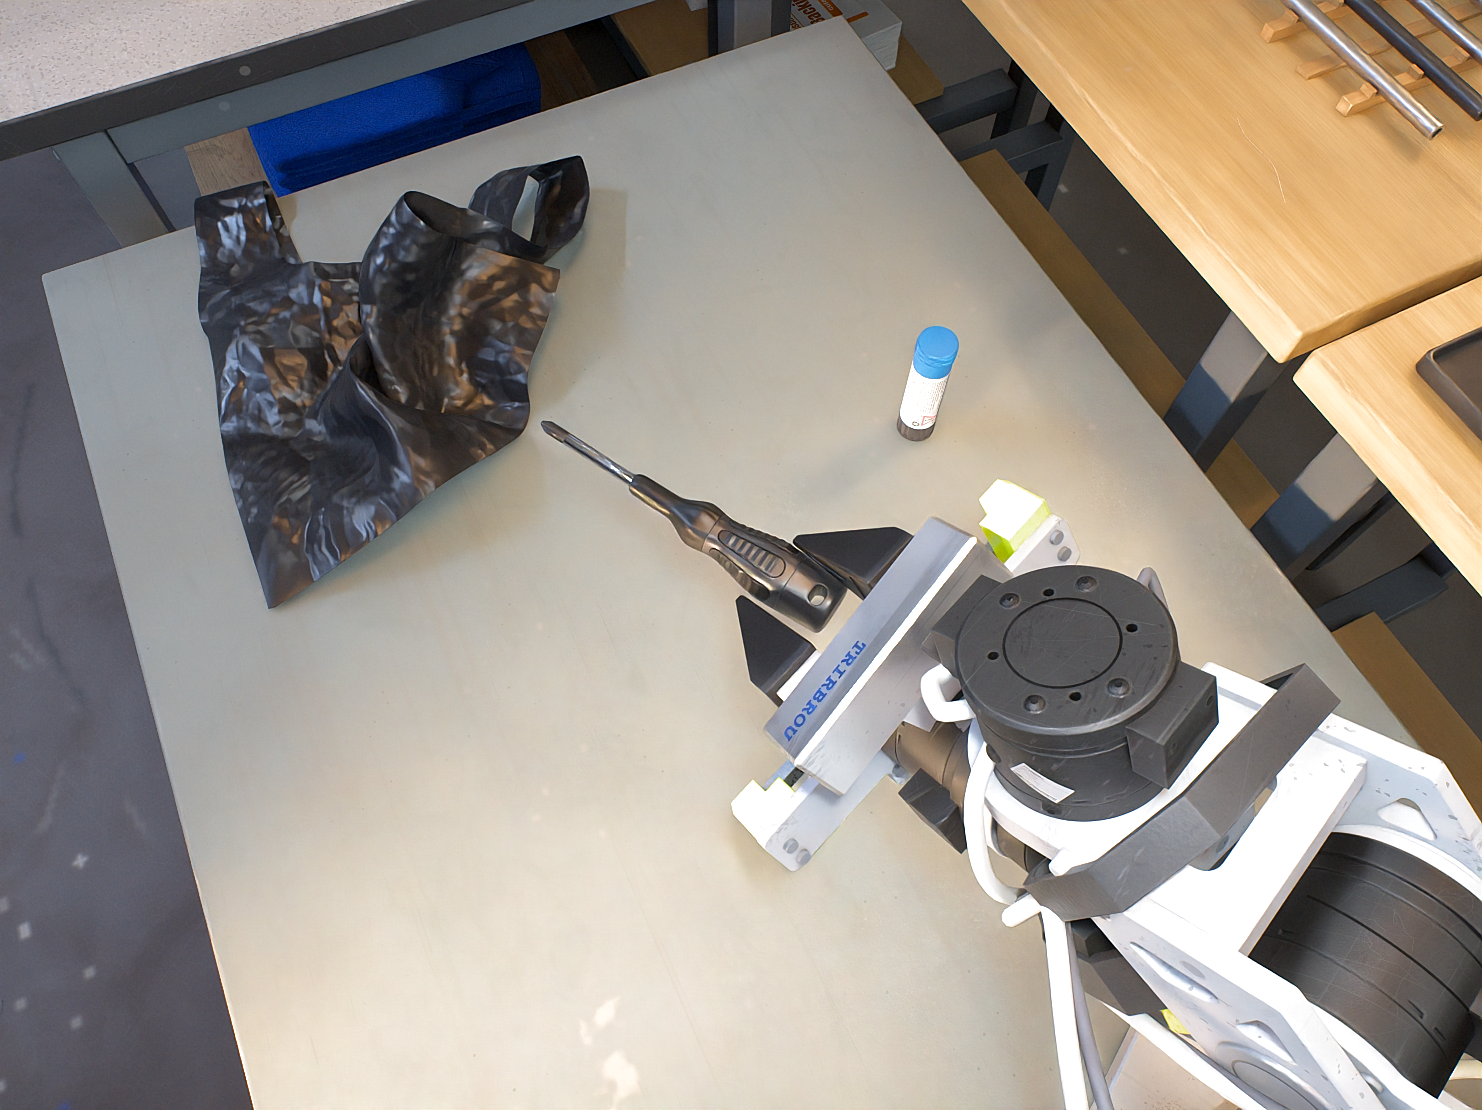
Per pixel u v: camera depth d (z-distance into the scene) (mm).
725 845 622
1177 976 284
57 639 1511
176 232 828
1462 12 768
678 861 618
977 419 756
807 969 593
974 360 779
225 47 805
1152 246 1854
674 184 854
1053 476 736
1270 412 1701
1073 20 766
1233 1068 288
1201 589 699
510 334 749
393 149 1516
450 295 752
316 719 654
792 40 931
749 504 724
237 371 754
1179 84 738
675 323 792
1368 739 284
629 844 622
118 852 1380
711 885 612
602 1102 562
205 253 810
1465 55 731
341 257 818
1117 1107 544
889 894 611
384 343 709
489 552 706
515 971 591
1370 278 662
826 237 831
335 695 661
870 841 624
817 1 1672
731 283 810
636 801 633
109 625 1521
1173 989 285
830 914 606
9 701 1470
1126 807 294
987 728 293
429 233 687
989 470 738
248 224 817
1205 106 728
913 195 851
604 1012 582
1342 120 723
